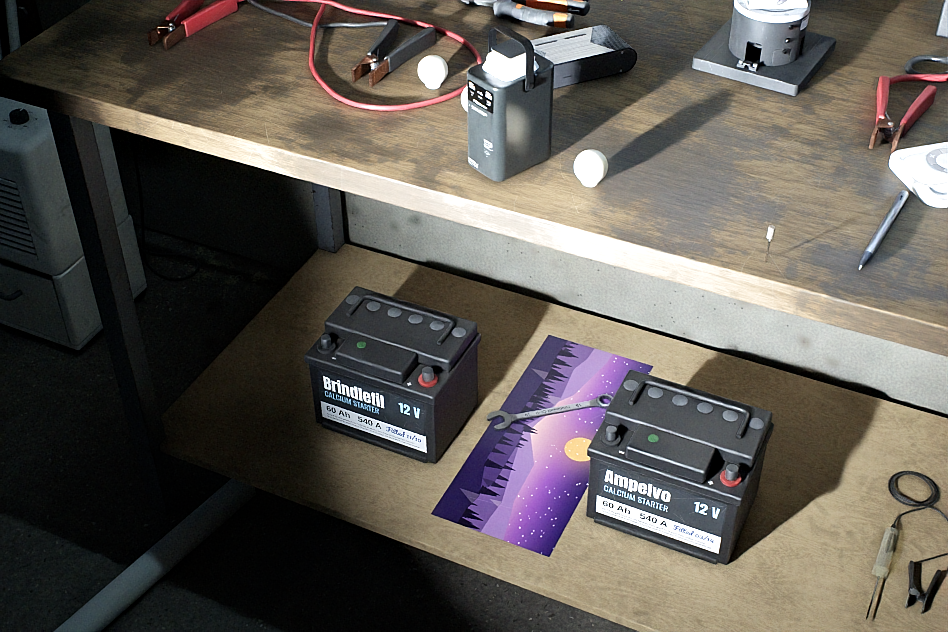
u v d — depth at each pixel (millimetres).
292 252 2726
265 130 1532
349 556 2175
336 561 2167
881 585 1919
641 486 1926
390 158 1482
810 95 1582
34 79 1631
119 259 1914
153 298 2714
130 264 2631
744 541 1987
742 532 2001
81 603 2105
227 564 2164
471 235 2468
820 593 1909
